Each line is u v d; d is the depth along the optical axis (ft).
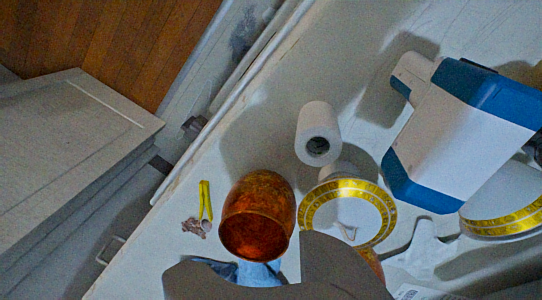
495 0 0.756
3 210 2.277
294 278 1.516
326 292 0.376
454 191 0.529
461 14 0.783
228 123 1.079
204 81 4.027
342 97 0.956
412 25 0.814
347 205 0.842
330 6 0.819
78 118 3.453
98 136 3.433
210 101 4.180
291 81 0.952
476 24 0.790
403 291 1.444
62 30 3.931
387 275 1.398
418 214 1.171
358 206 0.839
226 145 1.125
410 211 1.169
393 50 0.856
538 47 0.798
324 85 0.943
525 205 0.773
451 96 0.500
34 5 3.803
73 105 3.561
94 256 3.126
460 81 0.490
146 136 3.930
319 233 0.616
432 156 0.501
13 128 2.851
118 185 3.754
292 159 1.116
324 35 0.862
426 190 0.537
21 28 4.003
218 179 1.224
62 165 2.871
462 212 0.920
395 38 0.838
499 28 0.788
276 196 0.939
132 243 1.567
